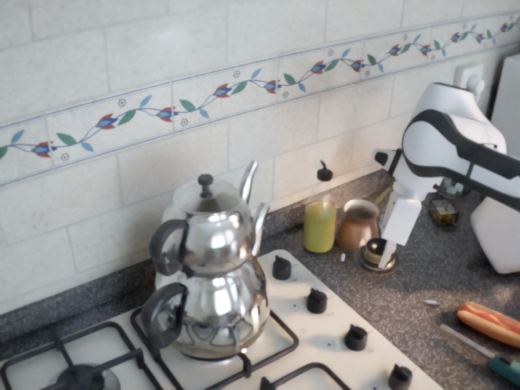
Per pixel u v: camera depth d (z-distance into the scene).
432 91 0.892
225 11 0.870
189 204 0.751
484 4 1.244
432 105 0.890
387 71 1.155
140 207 0.957
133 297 1.006
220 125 0.974
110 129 0.853
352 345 0.898
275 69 0.984
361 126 1.190
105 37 0.777
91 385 0.800
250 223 0.785
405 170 0.932
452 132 0.765
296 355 0.897
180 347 0.827
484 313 0.941
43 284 0.912
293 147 1.102
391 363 0.883
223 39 0.894
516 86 1.337
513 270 1.020
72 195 0.868
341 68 1.075
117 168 0.895
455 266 1.093
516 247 0.974
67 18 0.730
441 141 0.771
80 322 0.948
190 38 0.858
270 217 1.135
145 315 0.752
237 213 0.766
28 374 0.837
